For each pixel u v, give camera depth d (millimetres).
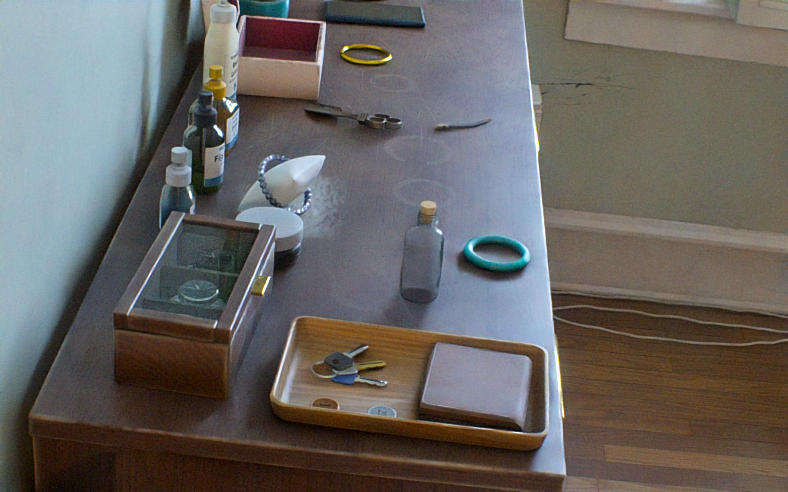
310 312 1373
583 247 3195
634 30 2947
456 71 1988
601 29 2950
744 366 3018
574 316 3142
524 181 1685
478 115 1852
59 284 1335
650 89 3025
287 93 1839
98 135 1438
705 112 3042
